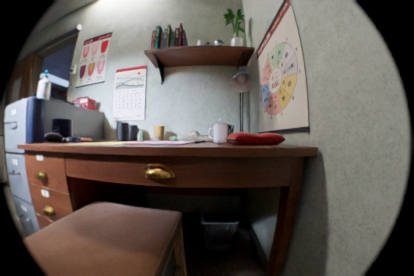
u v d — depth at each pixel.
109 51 0.984
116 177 0.358
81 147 0.329
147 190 0.976
